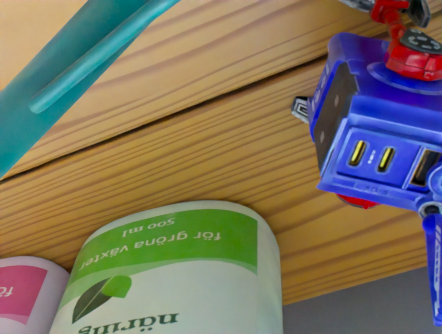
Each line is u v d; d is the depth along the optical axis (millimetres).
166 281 282
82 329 276
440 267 201
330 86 251
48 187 346
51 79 200
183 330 255
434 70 226
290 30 297
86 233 353
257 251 301
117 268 303
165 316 264
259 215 327
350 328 396
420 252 325
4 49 323
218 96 319
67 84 193
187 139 324
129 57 314
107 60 211
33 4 312
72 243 357
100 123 329
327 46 269
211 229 307
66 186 344
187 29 304
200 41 305
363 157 221
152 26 306
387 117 216
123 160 334
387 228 324
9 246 364
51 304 335
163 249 302
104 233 335
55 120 202
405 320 383
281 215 330
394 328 381
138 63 314
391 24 253
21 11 314
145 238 315
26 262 354
